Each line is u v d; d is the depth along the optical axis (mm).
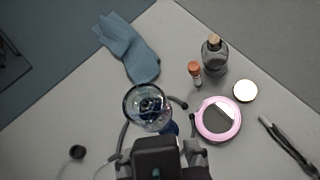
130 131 426
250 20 1371
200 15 1404
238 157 399
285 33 1327
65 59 484
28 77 474
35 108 453
